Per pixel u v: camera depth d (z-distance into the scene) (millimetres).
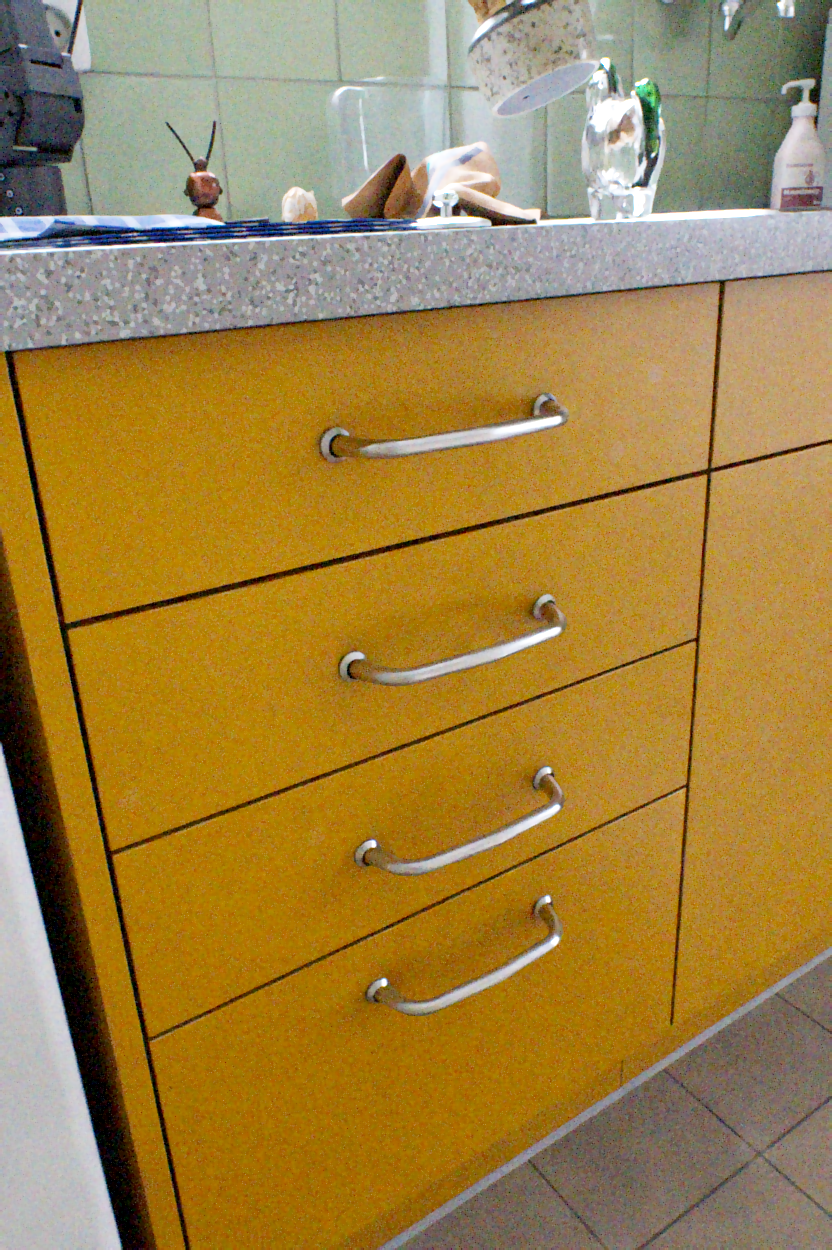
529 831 757
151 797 562
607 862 825
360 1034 717
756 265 656
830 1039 1130
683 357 699
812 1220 927
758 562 820
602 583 721
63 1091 477
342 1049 711
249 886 620
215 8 995
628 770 804
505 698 699
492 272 540
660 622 771
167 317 448
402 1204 911
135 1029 603
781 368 764
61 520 487
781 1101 1054
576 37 573
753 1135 1017
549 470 659
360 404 563
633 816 826
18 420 464
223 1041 646
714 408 736
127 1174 712
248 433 530
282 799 615
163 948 597
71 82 830
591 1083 1032
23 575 485
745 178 1482
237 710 577
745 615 832
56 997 464
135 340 482
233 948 628
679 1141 1014
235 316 466
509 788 730
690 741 845
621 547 721
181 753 565
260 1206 712
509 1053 827
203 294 454
